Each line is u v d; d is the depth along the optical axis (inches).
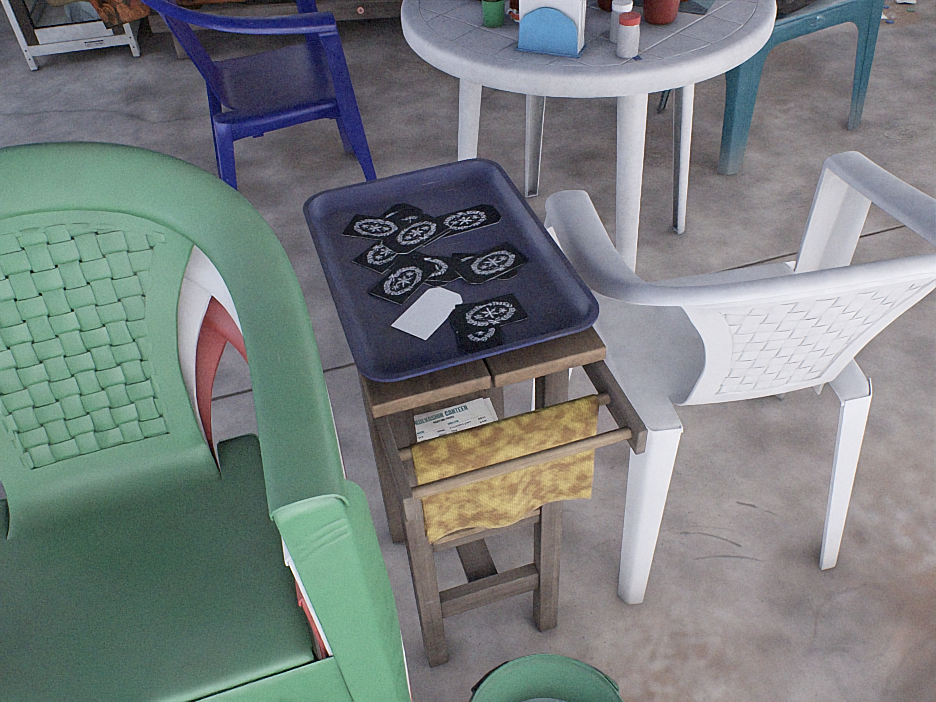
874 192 50.43
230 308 38.40
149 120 117.93
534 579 54.11
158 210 36.76
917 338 78.23
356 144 83.24
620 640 58.00
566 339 37.96
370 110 116.75
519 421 36.23
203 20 71.70
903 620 58.01
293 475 29.67
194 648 34.91
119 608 36.68
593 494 67.12
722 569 61.62
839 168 53.36
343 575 31.78
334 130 113.09
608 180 100.63
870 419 71.35
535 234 42.99
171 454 41.94
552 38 61.73
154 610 36.46
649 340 55.94
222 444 43.53
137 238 37.34
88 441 40.58
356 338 37.72
